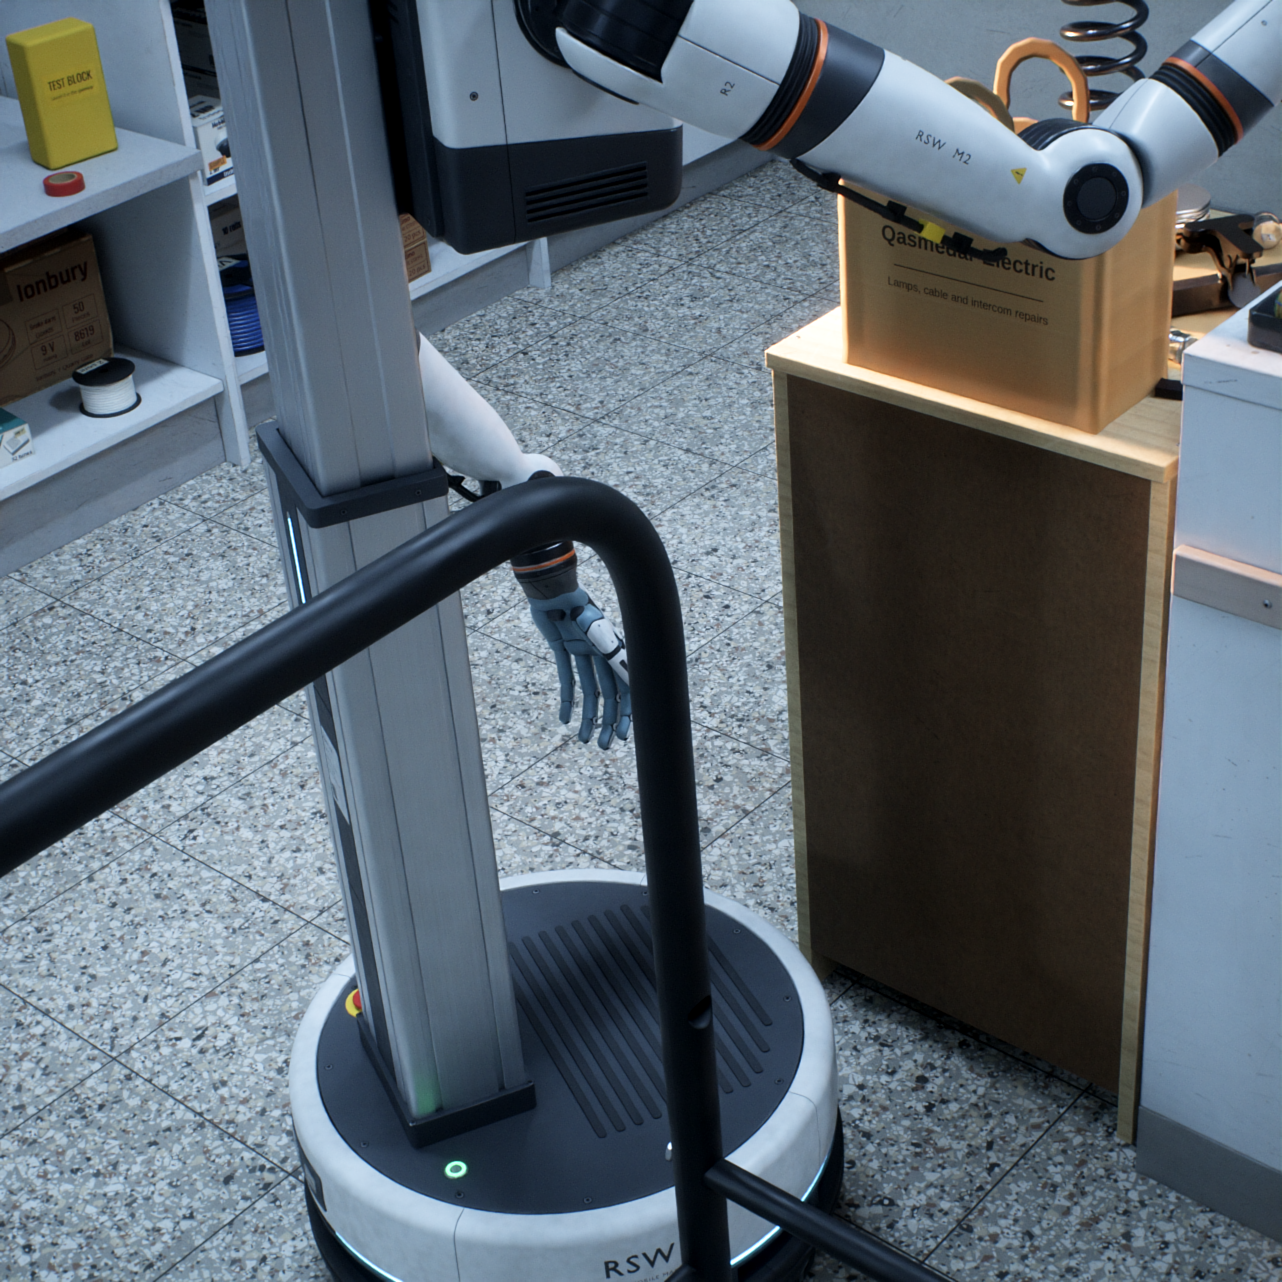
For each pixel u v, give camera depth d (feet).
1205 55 5.159
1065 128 5.130
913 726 7.569
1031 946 7.674
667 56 4.788
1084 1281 7.310
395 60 5.275
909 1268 4.001
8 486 11.444
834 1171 7.252
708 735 10.044
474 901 6.510
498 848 9.470
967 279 6.624
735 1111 6.868
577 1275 6.574
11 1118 8.326
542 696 10.406
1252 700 6.463
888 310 6.876
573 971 7.467
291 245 5.392
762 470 12.068
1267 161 13.491
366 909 6.570
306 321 5.498
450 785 6.266
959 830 7.650
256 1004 8.756
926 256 6.686
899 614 7.375
